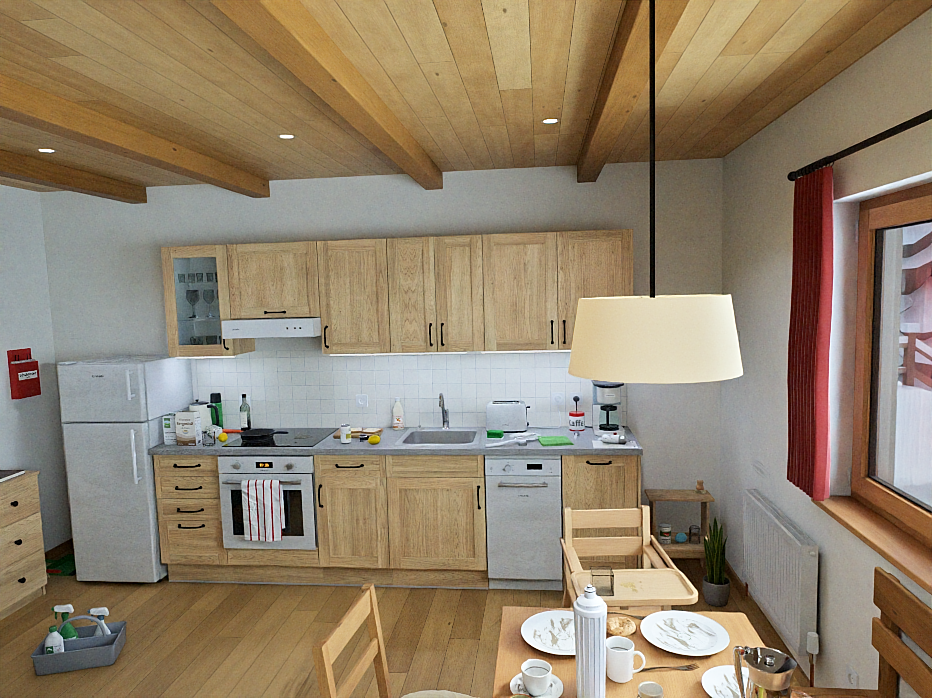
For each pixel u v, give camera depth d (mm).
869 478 2568
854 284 2642
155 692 3025
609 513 2744
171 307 4218
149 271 4564
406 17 1860
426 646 3351
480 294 3983
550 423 4342
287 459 3922
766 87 2625
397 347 4075
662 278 4175
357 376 4461
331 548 4001
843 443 2709
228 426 4604
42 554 4037
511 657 1908
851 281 2642
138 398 3989
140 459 4029
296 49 1784
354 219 4363
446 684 3022
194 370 4600
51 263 4642
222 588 4090
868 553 2323
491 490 3829
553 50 2150
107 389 4007
